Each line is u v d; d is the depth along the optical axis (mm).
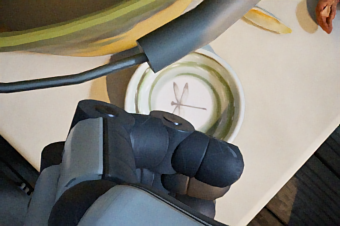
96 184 102
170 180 188
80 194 98
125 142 132
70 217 95
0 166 916
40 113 391
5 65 391
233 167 163
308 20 395
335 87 394
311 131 393
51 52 263
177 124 167
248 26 394
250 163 391
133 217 89
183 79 384
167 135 160
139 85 376
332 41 395
